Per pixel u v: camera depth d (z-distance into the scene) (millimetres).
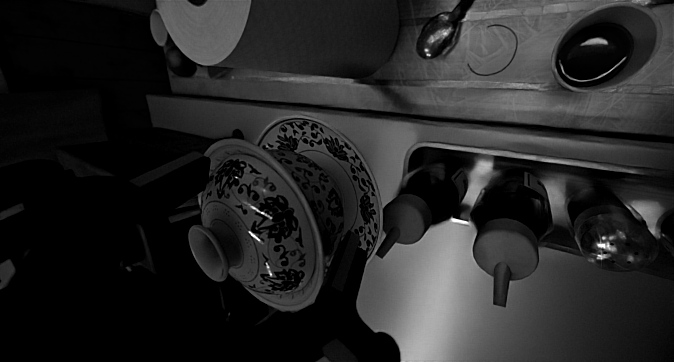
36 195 84
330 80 412
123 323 65
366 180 153
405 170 301
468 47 302
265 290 134
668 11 219
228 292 486
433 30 299
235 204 119
